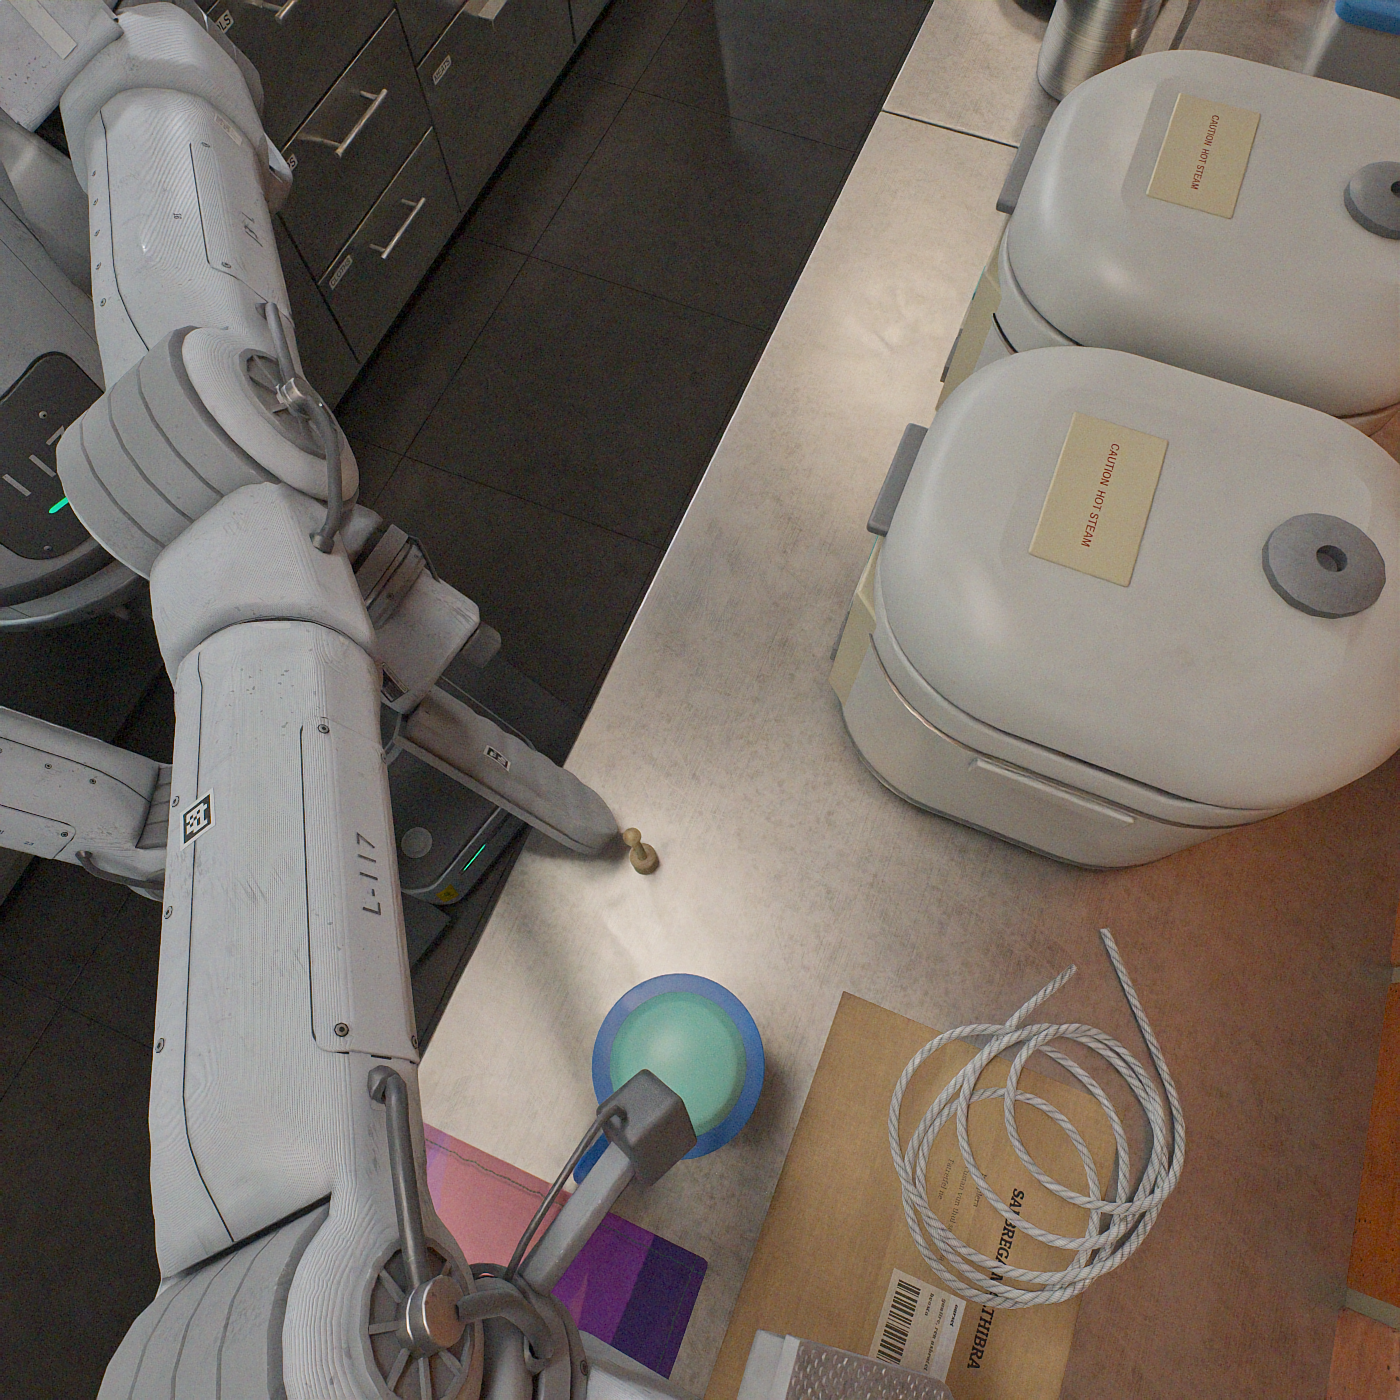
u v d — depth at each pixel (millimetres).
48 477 633
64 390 612
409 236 1850
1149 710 451
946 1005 656
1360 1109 629
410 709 569
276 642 341
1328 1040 645
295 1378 197
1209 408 508
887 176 942
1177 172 566
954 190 934
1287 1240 602
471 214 2134
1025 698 466
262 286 460
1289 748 442
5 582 690
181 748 323
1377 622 460
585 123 2235
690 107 2251
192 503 379
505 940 675
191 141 498
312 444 401
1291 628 457
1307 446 497
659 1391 281
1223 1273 595
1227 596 464
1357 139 576
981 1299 582
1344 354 534
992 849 695
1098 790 517
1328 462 492
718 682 746
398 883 316
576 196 2150
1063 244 567
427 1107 636
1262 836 696
